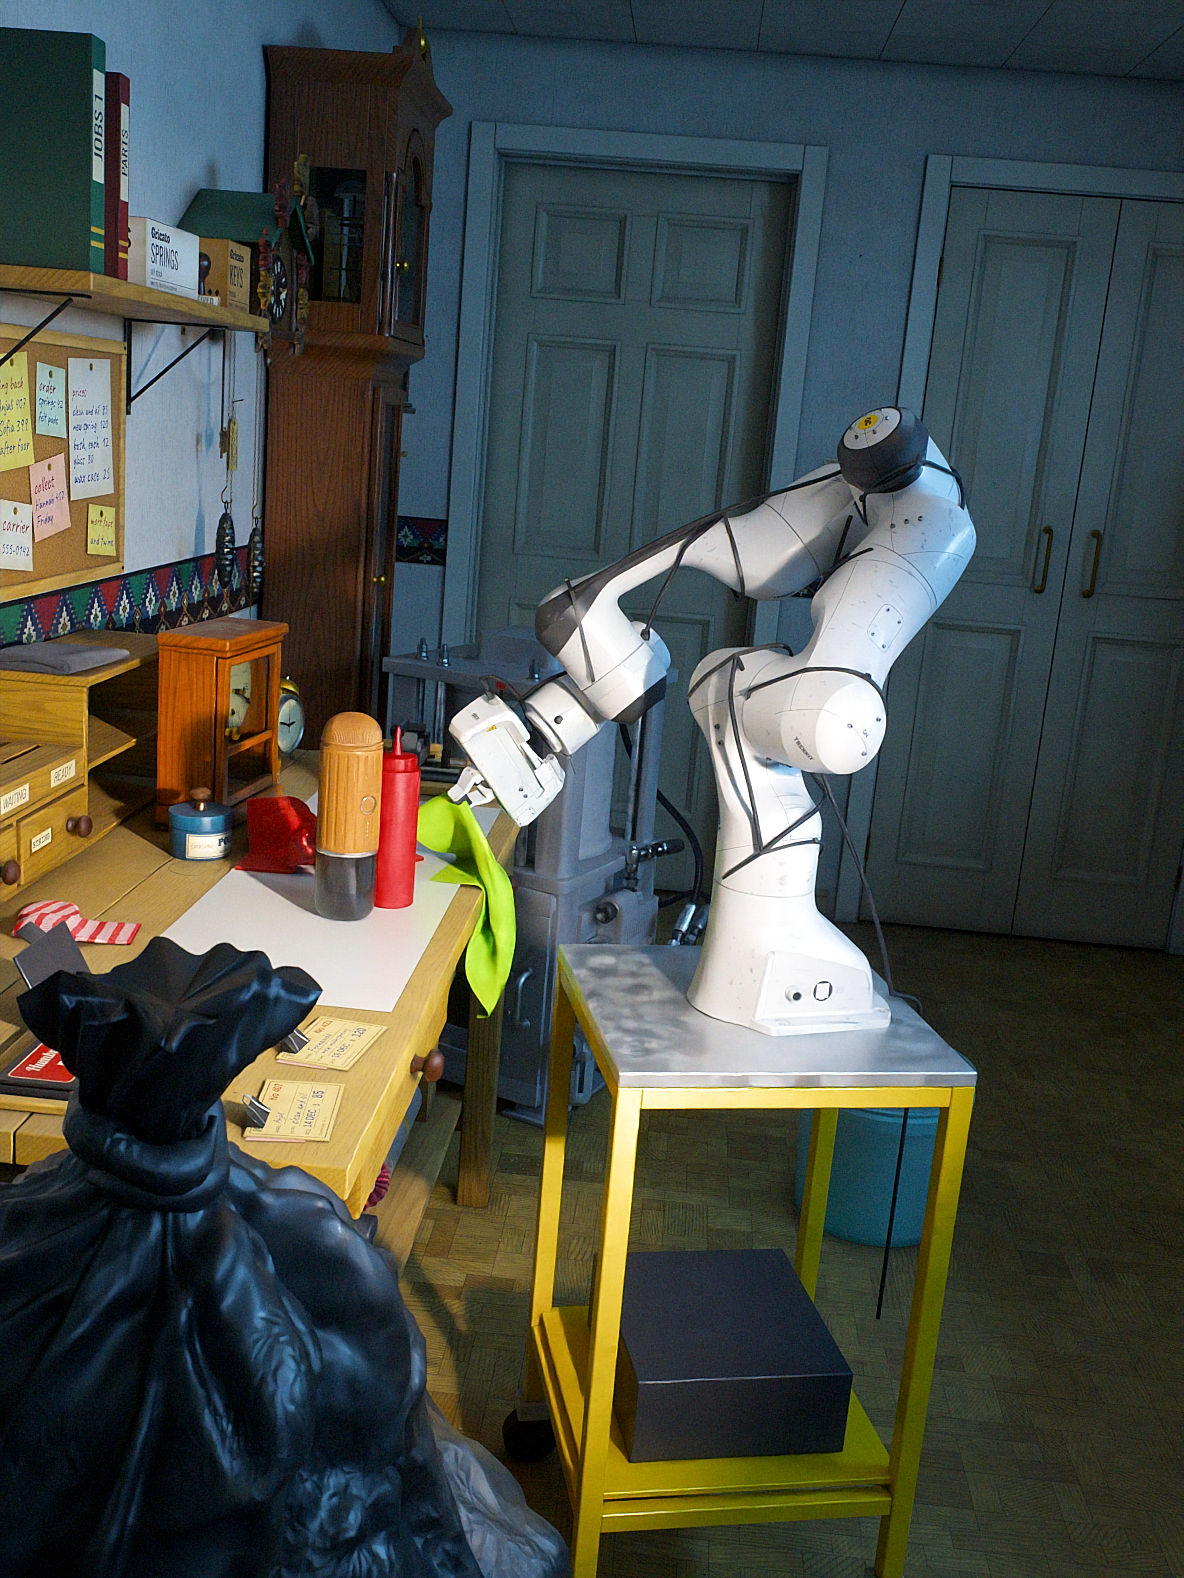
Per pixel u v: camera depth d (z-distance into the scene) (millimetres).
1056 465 4034
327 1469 821
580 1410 1743
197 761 1974
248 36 2717
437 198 3996
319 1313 805
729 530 1782
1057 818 4243
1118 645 4138
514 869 2866
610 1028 1591
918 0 3303
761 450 4179
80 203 1672
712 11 3526
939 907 4324
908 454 1665
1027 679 4164
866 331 3992
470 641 4318
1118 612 4107
